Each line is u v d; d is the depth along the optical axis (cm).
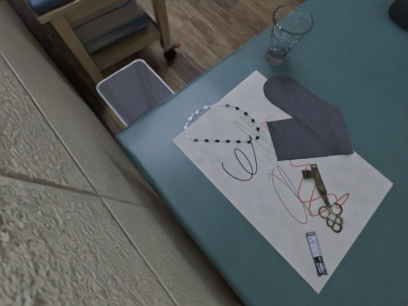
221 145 48.6
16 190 11.5
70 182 18.7
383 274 40.5
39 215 11.7
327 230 42.9
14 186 11.6
